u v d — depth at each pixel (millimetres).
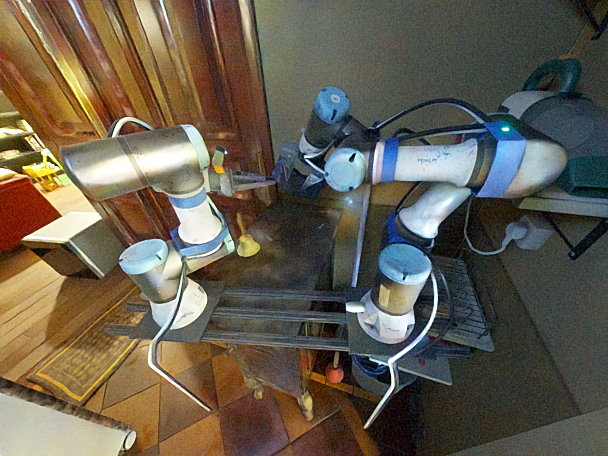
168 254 456
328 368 1244
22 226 2364
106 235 1947
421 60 611
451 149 280
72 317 1660
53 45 880
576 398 375
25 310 1731
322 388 1219
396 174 311
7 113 3484
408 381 1072
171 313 464
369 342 476
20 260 2219
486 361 626
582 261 406
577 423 365
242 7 655
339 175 320
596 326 365
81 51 931
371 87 686
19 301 1804
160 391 1249
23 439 667
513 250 596
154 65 867
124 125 1111
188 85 888
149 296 470
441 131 307
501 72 577
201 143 337
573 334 399
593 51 460
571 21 493
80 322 1622
